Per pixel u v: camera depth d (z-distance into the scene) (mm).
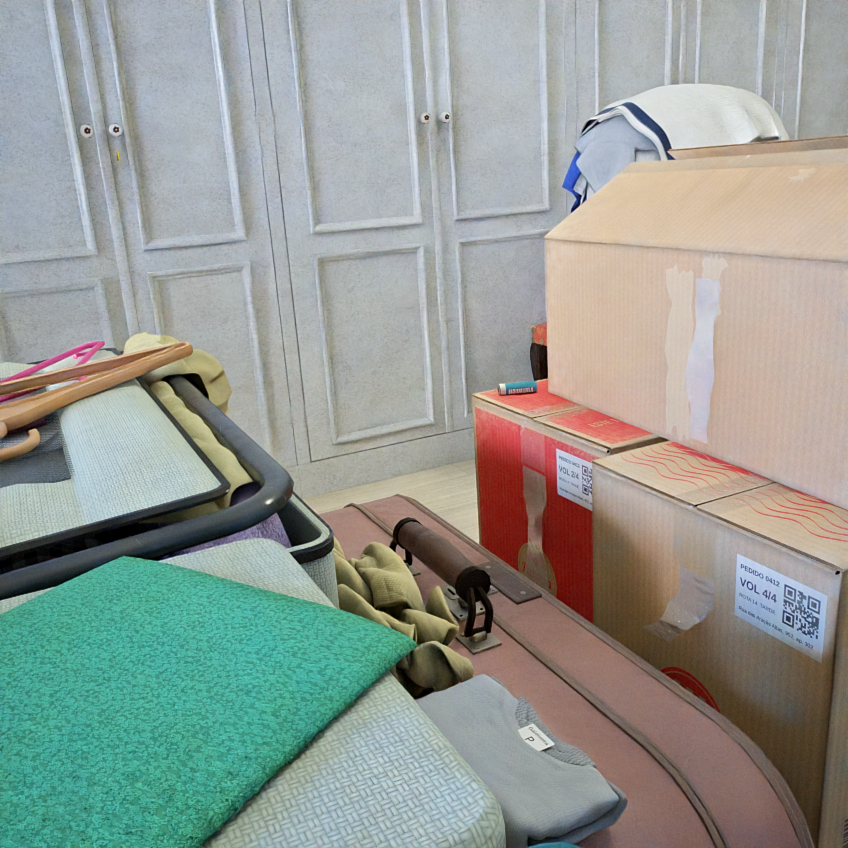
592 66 2791
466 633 724
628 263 852
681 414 816
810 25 3181
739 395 738
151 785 290
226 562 485
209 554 499
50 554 699
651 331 837
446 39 2524
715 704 705
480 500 1100
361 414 2705
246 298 2441
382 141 2523
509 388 1042
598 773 526
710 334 759
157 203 2275
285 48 2332
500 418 1013
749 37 3062
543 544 980
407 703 343
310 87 2388
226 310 2429
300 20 2333
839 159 730
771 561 618
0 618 412
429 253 2681
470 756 554
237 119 2319
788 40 3149
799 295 657
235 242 2395
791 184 745
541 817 490
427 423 2810
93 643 385
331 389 2627
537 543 992
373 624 391
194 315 2390
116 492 601
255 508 589
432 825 279
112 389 889
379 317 2654
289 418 2596
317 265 2507
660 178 926
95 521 574
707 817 542
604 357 921
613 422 912
